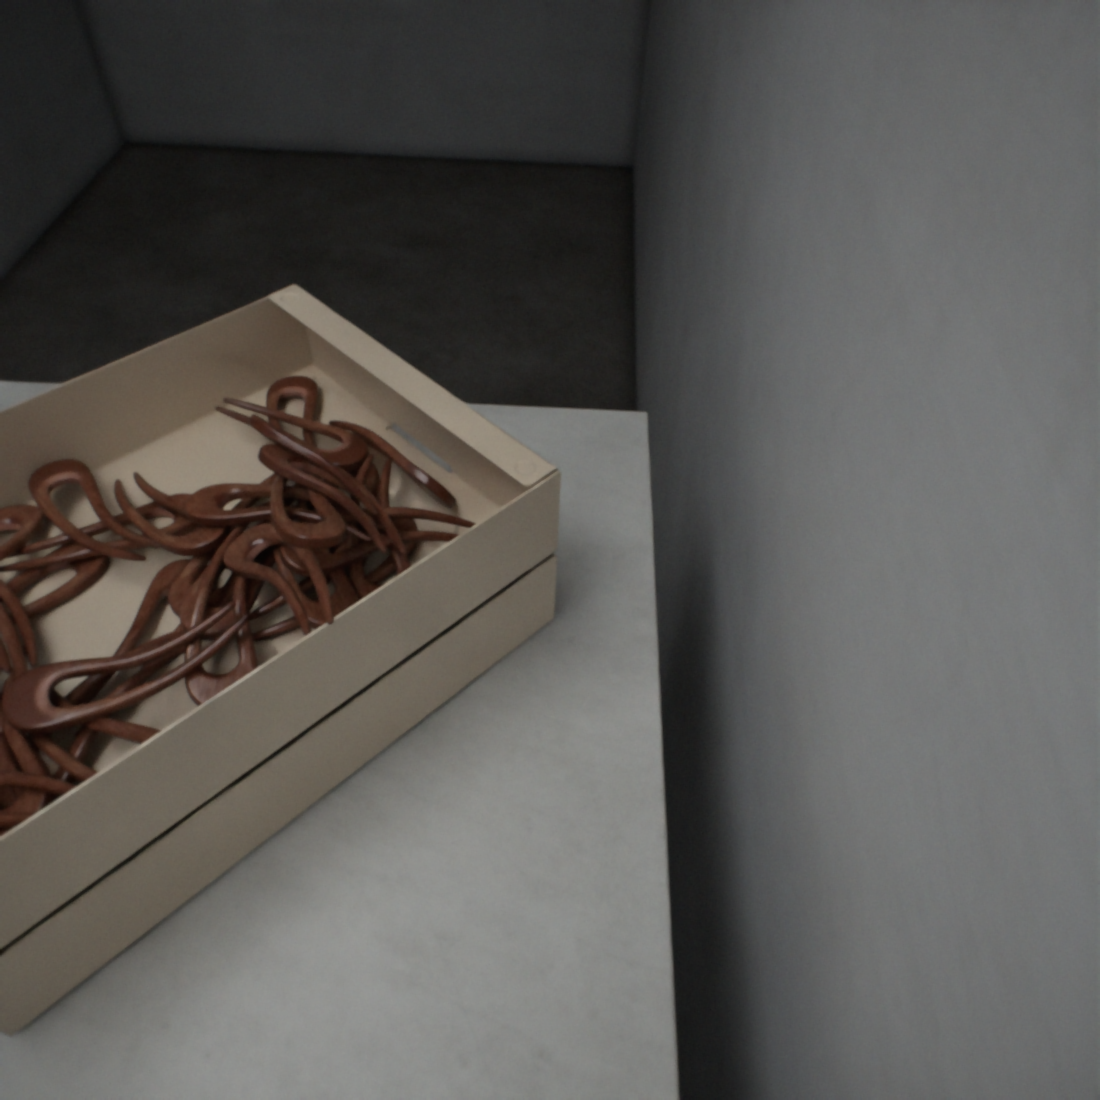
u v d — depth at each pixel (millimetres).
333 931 420
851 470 401
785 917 465
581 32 2335
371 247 2262
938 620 299
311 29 2370
